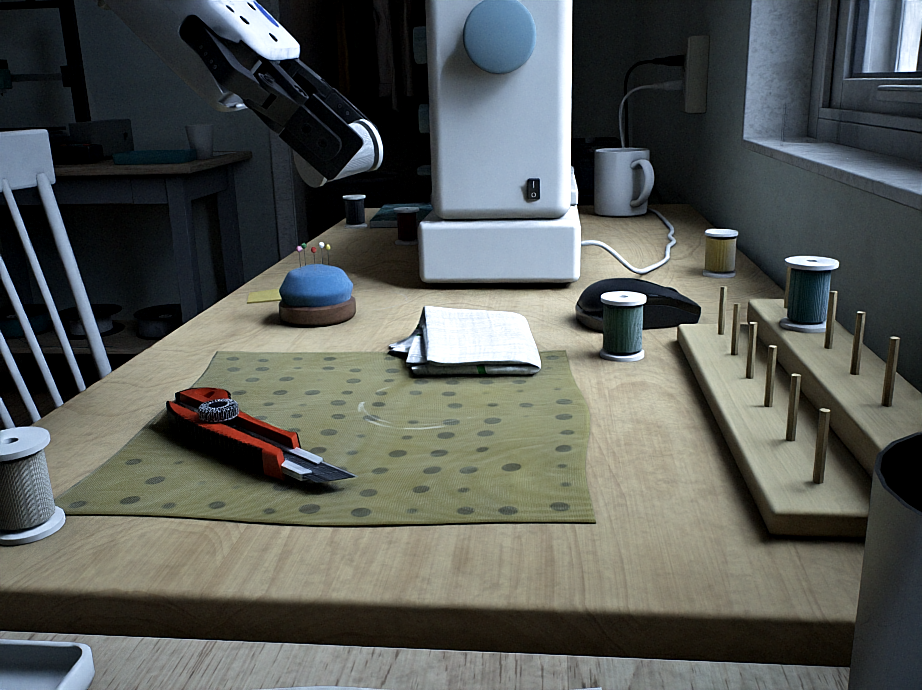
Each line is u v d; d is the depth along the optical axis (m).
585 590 0.352
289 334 0.729
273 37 0.505
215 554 0.387
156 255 2.938
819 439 0.401
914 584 0.204
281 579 0.366
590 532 0.396
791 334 0.570
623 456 0.475
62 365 3.079
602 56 2.606
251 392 0.591
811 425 0.474
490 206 0.837
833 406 0.461
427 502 0.428
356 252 1.080
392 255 1.054
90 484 0.458
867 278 0.665
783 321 0.589
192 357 0.674
